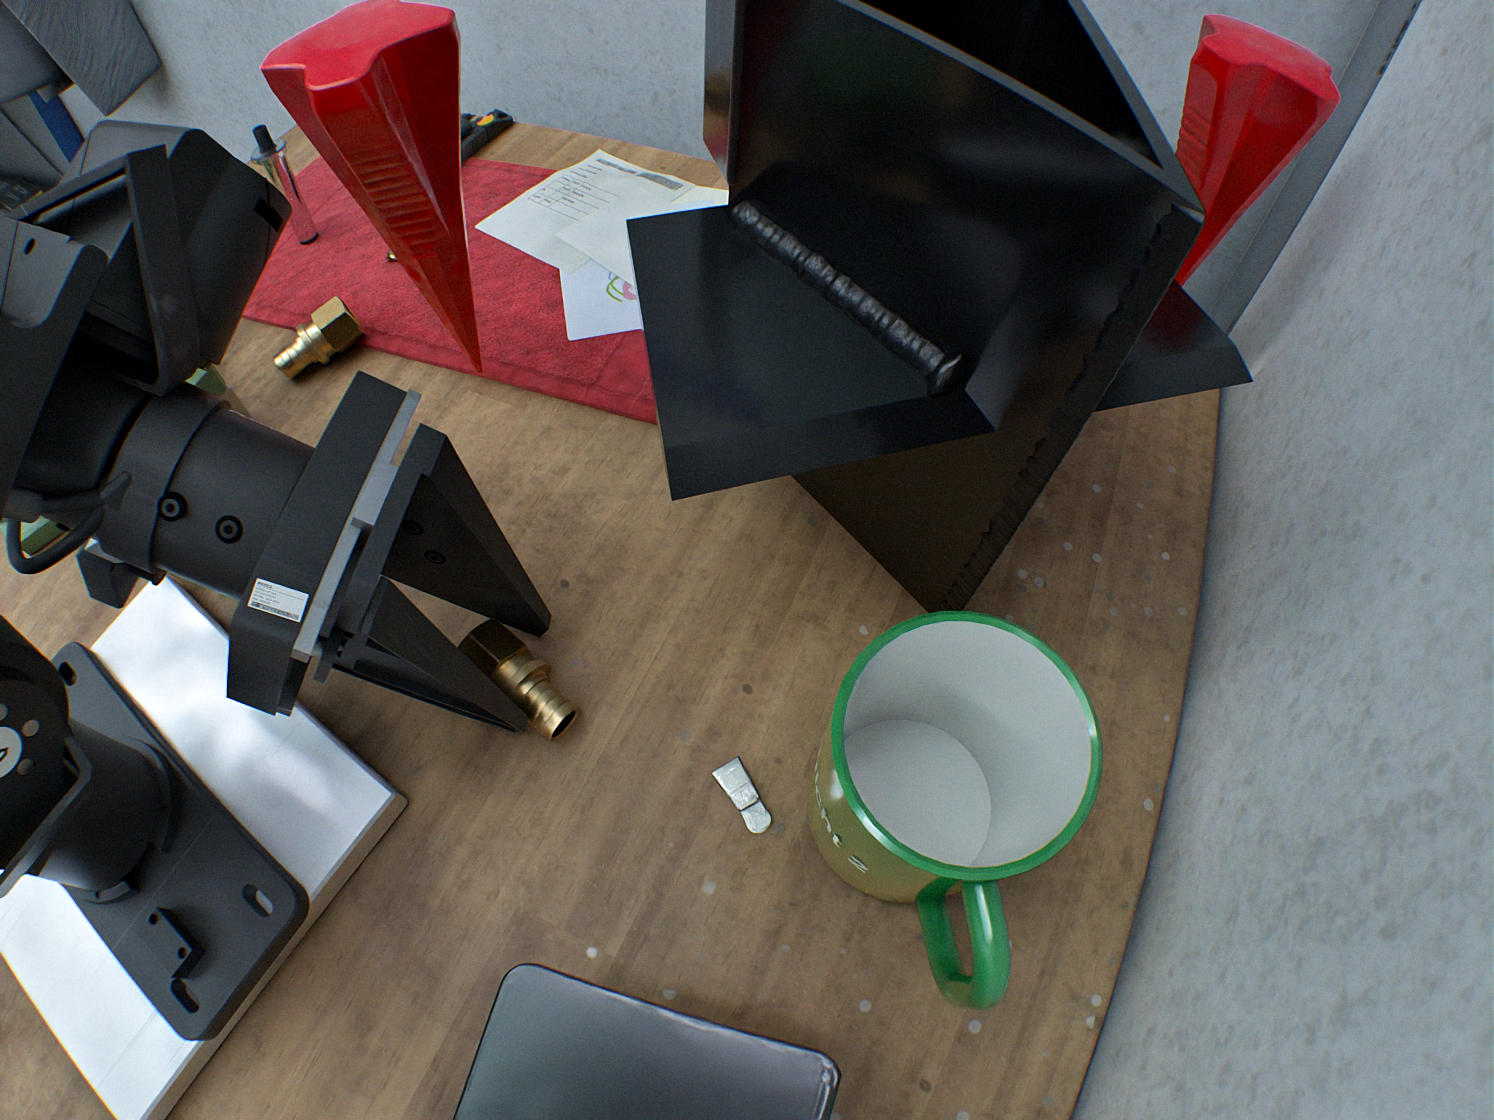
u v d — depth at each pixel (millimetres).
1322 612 226
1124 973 258
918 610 333
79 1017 222
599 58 532
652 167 502
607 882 276
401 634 217
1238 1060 166
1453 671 149
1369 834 159
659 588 338
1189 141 286
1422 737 152
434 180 280
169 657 302
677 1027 173
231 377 409
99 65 639
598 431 382
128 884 238
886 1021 250
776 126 233
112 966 234
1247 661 271
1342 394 256
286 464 212
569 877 277
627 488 365
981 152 179
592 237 452
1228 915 209
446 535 261
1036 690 233
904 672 257
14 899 243
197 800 261
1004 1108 233
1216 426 389
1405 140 235
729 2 217
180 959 223
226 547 202
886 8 260
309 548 202
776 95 224
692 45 494
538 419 387
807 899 273
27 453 173
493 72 579
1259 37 249
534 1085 165
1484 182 175
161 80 737
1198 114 270
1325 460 257
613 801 292
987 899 196
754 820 286
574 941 265
